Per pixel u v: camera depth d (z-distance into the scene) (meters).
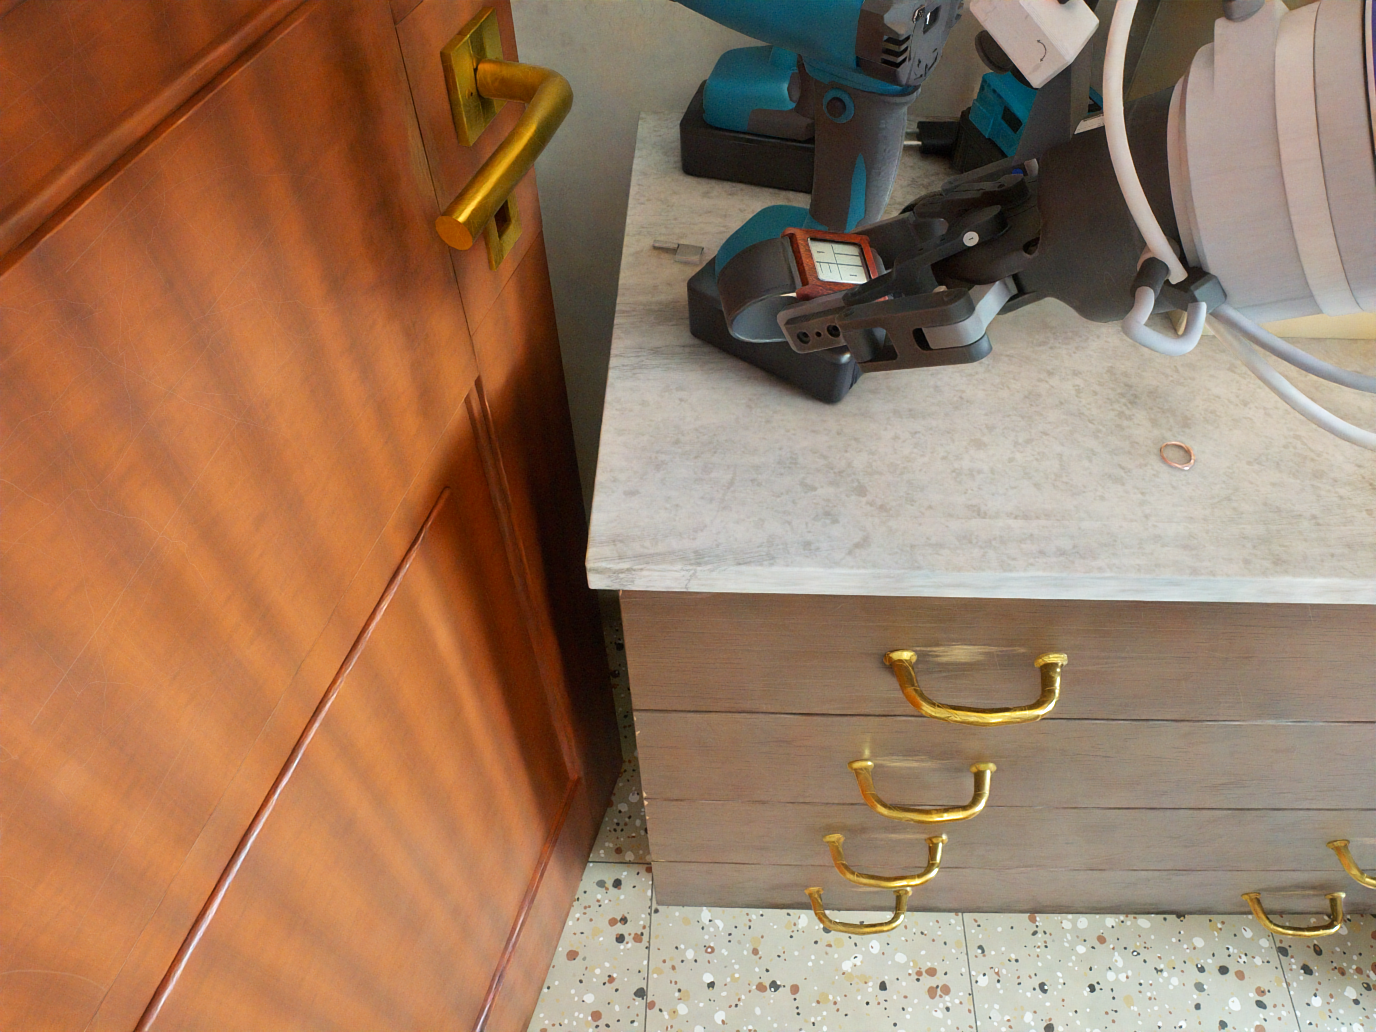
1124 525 0.512
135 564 0.324
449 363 0.523
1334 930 0.967
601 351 1.019
